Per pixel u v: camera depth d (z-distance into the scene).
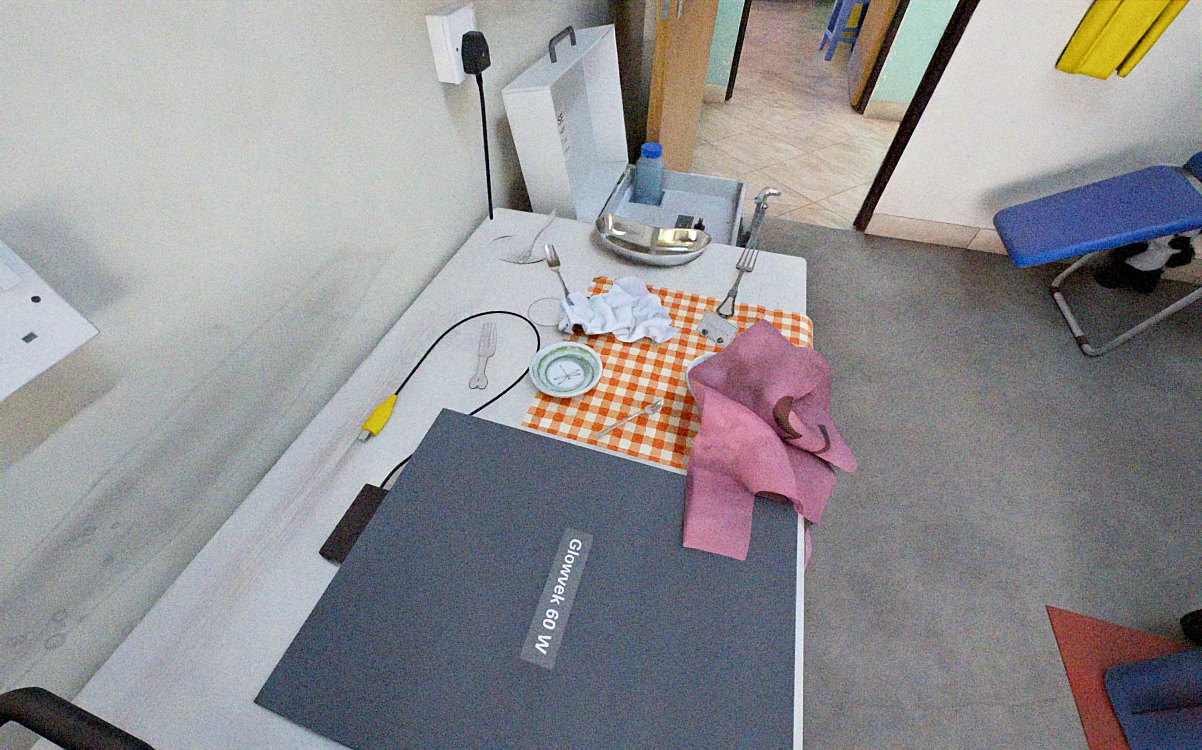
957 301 1.806
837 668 1.010
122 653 0.416
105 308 0.376
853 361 1.604
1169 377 1.541
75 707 0.230
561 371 0.620
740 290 0.744
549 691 0.380
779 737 0.360
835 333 1.696
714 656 0.396
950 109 1.717
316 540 0.483
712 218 1.184
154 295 0.408
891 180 1.945
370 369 0.640
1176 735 0.824
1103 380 1.536
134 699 0.394
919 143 1.822
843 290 1.857
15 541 0.355
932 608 1.087
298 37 0.481
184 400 0.453
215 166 0.432
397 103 0.638
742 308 0.712
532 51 0.982
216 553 0.475
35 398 0.348
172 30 0.377
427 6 0.651
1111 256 1.796
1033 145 1.718
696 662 0.393
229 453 0.513
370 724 0.366
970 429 1.414
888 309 1.779
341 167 0.571
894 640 1.044
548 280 0.766
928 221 2.005
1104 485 1.288
